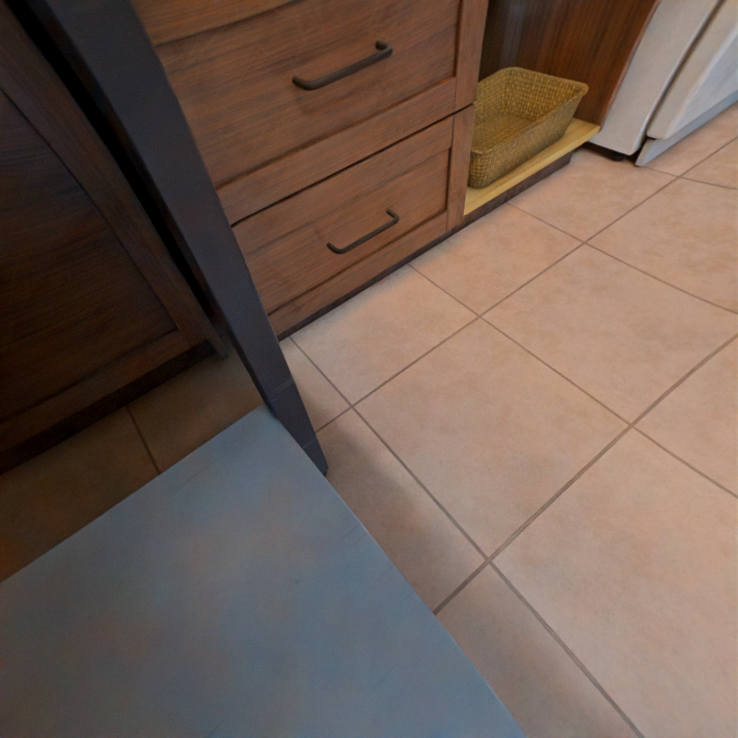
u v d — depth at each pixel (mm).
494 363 865
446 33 681
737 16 966
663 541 650
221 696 399
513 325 918
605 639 588
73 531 749
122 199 614
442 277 1028
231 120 561
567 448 746
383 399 840
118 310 716
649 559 637
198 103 528
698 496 683
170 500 512
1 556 741
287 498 498
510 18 1194
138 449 830
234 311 410
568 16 1093
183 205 322
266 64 548
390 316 971
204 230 344
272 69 555
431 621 414
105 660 427
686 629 593
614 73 1068
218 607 440
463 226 1121
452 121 784
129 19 253
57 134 540
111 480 797
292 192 668
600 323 899
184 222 330
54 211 585
